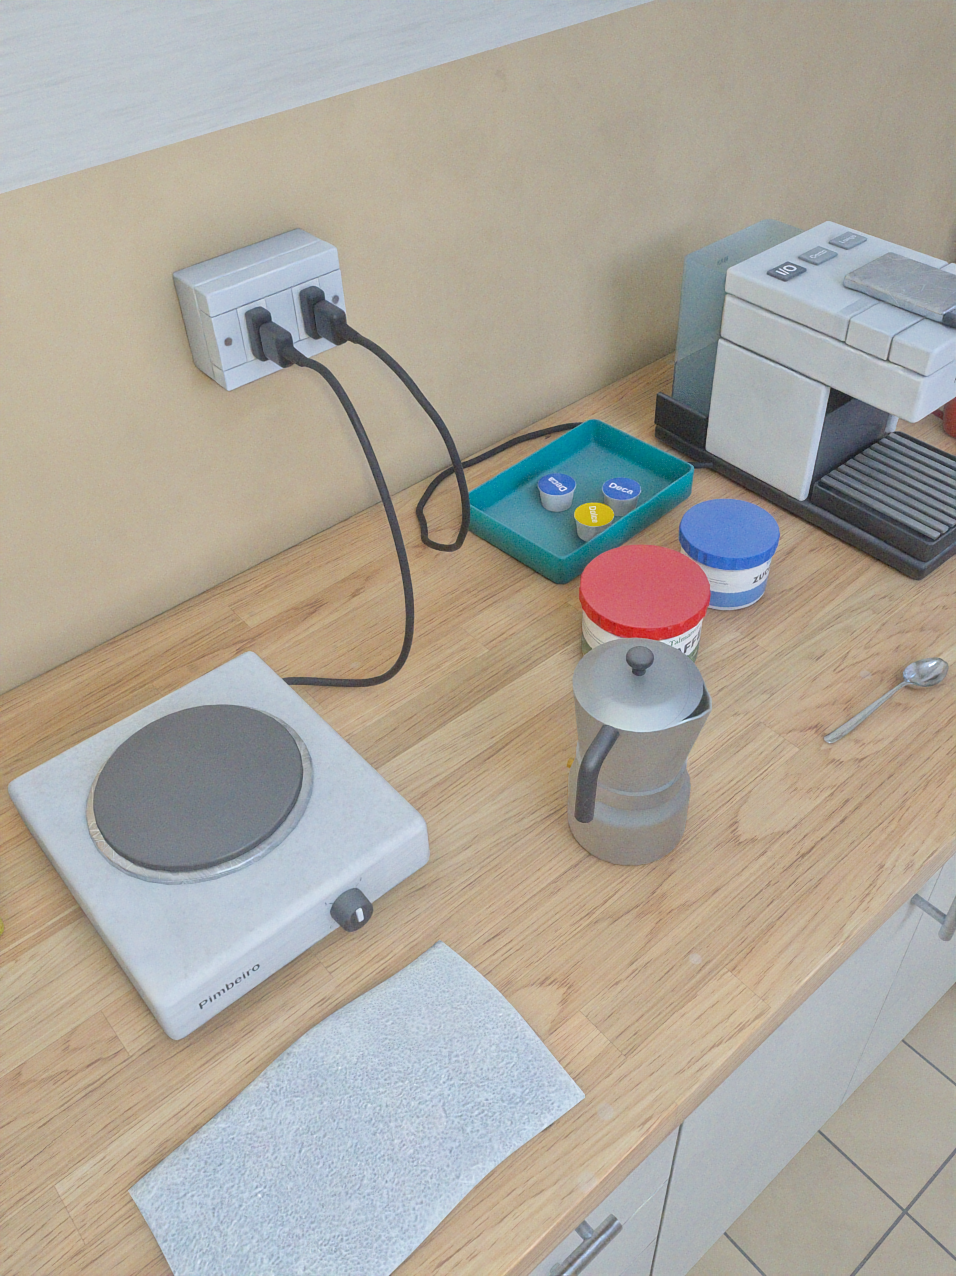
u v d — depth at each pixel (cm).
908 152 144.3
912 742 86.5
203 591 103.1
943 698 89.8
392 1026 70.2
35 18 69.7
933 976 136.3
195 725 80.7
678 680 70.7
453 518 109.8
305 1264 60.4
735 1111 98.8
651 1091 67.1
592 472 114.2
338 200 91.0
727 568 94.5
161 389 89.1
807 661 93.4
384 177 92.8
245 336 85.3
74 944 76.0
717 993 71.6
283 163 86.0
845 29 122.9
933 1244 142.7
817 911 75.8
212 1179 63.8
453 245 101.5
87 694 93.6
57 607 93.3
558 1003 71.5
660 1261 112.3
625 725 68.9
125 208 79.6
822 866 78.4
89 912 71.5
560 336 117.8
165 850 72.6
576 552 99.9
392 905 77.3
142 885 72.0
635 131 109.5
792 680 91.8
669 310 128.0
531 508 110.1
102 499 90.8
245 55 79.7
